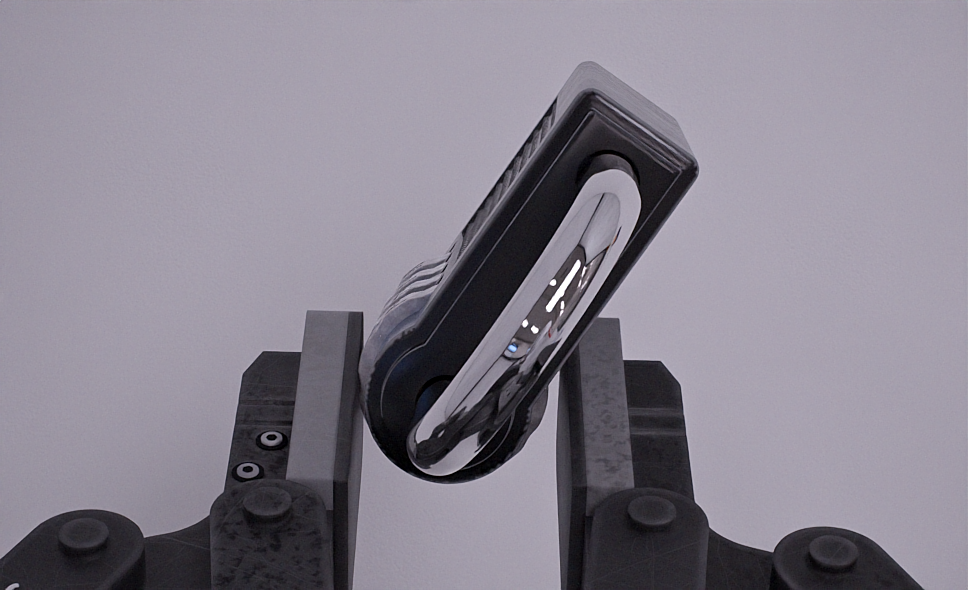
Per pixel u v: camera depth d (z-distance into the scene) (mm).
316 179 394
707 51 398
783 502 376
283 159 395
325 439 260
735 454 378
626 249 257
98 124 398
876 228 388
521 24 401
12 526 379
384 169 394
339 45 401
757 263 387
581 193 231
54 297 390
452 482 262
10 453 382
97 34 403
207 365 386
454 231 391
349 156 395
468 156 394
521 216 255
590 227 226
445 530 377
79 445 382
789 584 239
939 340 383
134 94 399
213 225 392
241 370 385
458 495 378
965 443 378
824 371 382
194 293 389
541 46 399
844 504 376
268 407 272
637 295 386
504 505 377
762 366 382
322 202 393
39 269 391
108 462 382
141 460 381
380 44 400
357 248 390
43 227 393
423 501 378
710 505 376
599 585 238
